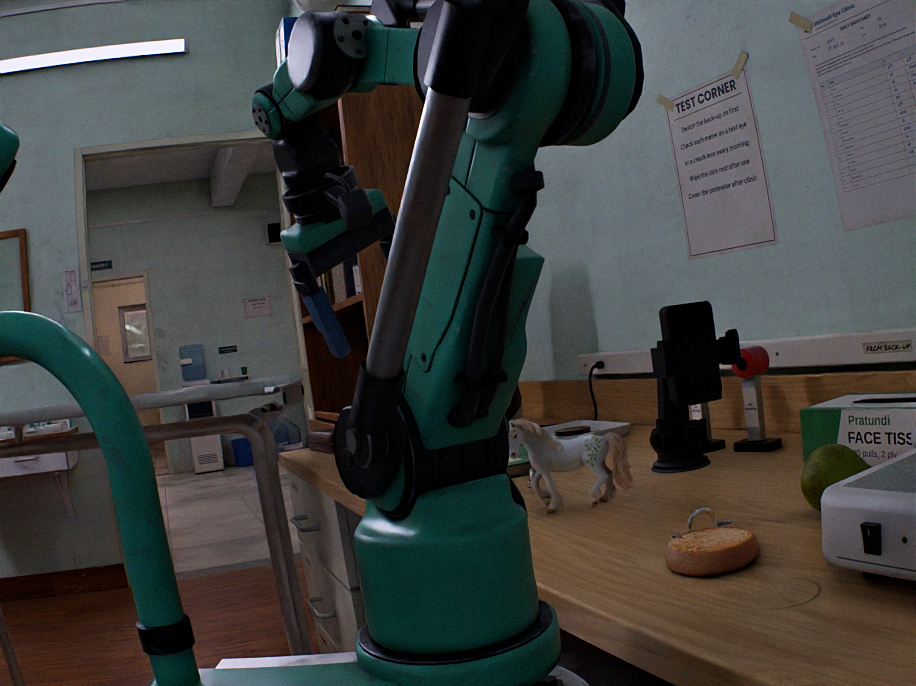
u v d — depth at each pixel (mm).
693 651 385
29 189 3202
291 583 1449
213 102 3582
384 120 1921
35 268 3206
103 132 3358
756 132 1029
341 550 1237
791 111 958
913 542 364
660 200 1264
